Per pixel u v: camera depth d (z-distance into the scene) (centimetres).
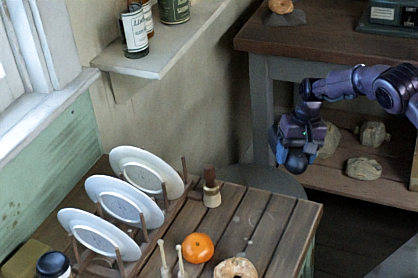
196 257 121.8
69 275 115.7
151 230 129.6
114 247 116.8
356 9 216.6
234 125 255.7
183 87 200.8
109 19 152.0
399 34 196.1
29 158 130.2
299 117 127.5
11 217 128.3
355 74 104.1
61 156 141.0
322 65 203.8
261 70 214.7
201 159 227.8
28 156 129.8
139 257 118.5
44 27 126.2
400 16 195.0
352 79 105.0
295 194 194.4
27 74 133.8
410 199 230.5
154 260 126.5
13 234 129.9
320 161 253.8
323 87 117.9
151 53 147.4
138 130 177.1
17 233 131.1
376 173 238.5
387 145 258.3
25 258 125.7
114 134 164.8
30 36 126.5
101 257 128.5
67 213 114.7
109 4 150.8
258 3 255.5
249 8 246.3
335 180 243.2
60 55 133.0
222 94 235.7
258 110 226.2
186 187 139.9
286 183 198.9
